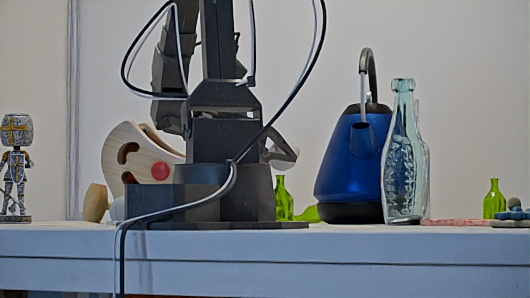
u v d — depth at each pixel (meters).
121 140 2.408
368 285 1.624
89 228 1.908
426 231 1.679
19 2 3.017
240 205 1.867
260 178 1.886
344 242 1.627
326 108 2.942
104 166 2.416
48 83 3.111
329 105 2.939
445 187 2.832
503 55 2.794
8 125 2.447
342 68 2.931
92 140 3.165
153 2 3.116
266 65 3.000
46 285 1.798
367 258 1.615
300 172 2.959
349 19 2.929
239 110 1.948
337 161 2.398
